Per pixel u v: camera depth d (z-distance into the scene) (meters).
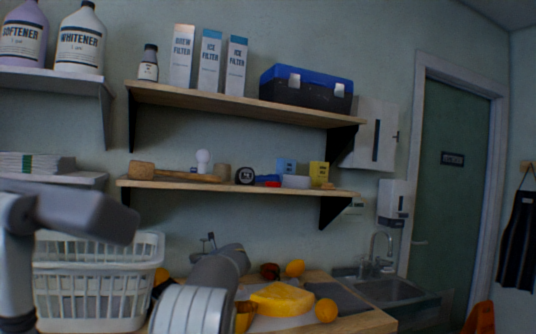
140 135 1.113
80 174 0.889
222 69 1.217
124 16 1.061
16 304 0.266
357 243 1.534
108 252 1.090
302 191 1.076
